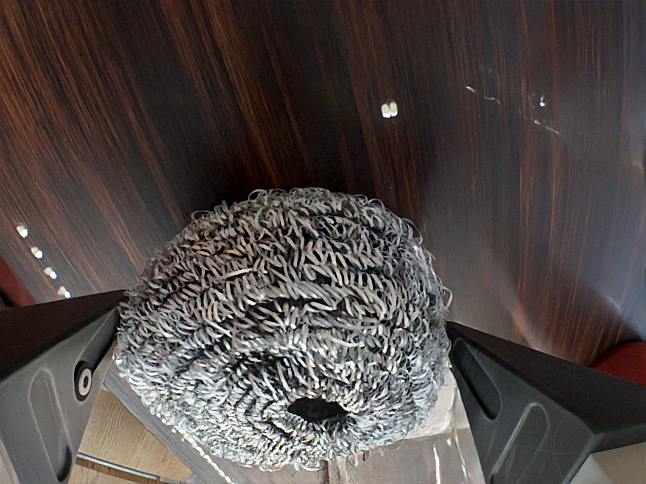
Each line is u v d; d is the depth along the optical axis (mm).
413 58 86
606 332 151
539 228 116
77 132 87
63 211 98
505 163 103
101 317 74
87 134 88
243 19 78
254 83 86
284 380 70
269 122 92
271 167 98
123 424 987
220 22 78
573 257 124
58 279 111
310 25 80
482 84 90
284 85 87
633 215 117
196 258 73
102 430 1003
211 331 68
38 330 57
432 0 79
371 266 69
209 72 84
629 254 127
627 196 112
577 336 149
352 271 70
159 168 95
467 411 83
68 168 92
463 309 131
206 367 68
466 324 136
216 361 70
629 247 125
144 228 104
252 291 66
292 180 101
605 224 117
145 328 70
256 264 65
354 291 67
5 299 512
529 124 97
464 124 96
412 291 74
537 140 99
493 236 116
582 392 58
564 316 140
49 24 72
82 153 91
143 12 75
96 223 102
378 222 83
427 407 86
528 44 85
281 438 86
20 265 106
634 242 124
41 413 51
